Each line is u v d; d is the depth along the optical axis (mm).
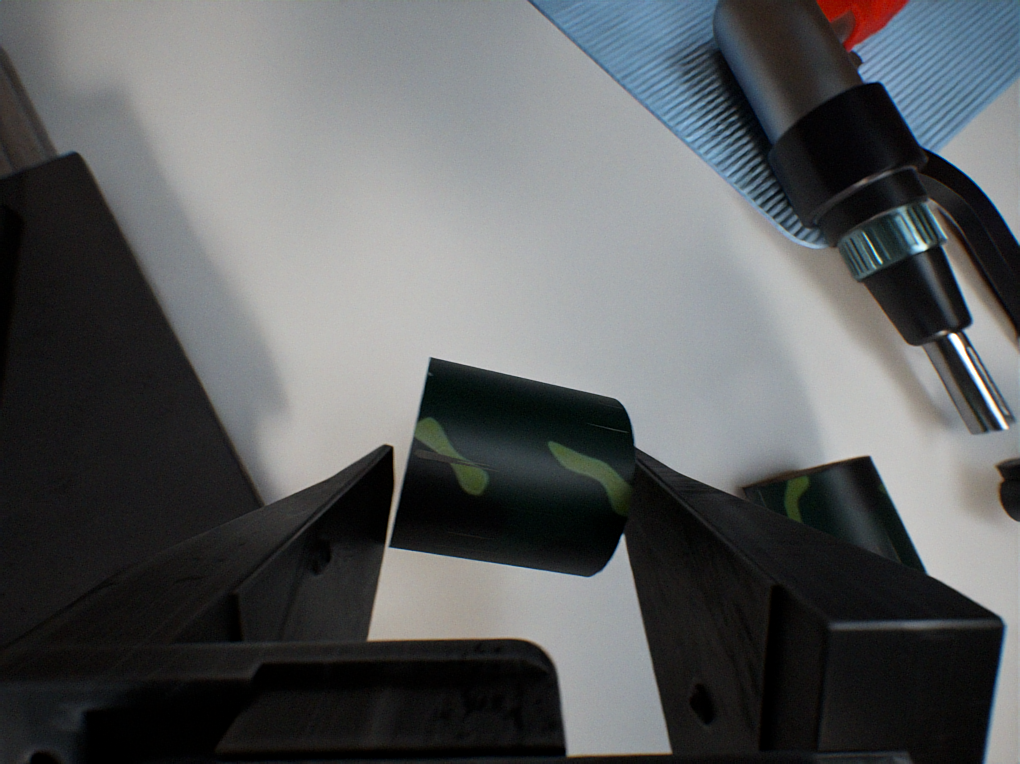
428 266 237
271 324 220
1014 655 206
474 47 285
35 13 262
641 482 106
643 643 193
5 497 164
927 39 322
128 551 163
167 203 234
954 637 52
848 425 232
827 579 60
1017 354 254
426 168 255
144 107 250
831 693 53
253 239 232
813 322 248
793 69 232
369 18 284
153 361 183
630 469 107
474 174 256
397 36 281
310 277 229
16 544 160
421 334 225
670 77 288
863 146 215
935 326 215
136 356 183
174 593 58
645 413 224
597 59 287
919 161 216
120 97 250
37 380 177
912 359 247
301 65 268
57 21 261
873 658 52
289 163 247
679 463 218
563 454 104
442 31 286
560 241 248
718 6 256
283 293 225
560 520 103
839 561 64
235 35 270
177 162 241
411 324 226
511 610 192
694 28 303
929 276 214
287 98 260
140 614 54
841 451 227
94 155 238
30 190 200
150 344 185
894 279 221
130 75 255
